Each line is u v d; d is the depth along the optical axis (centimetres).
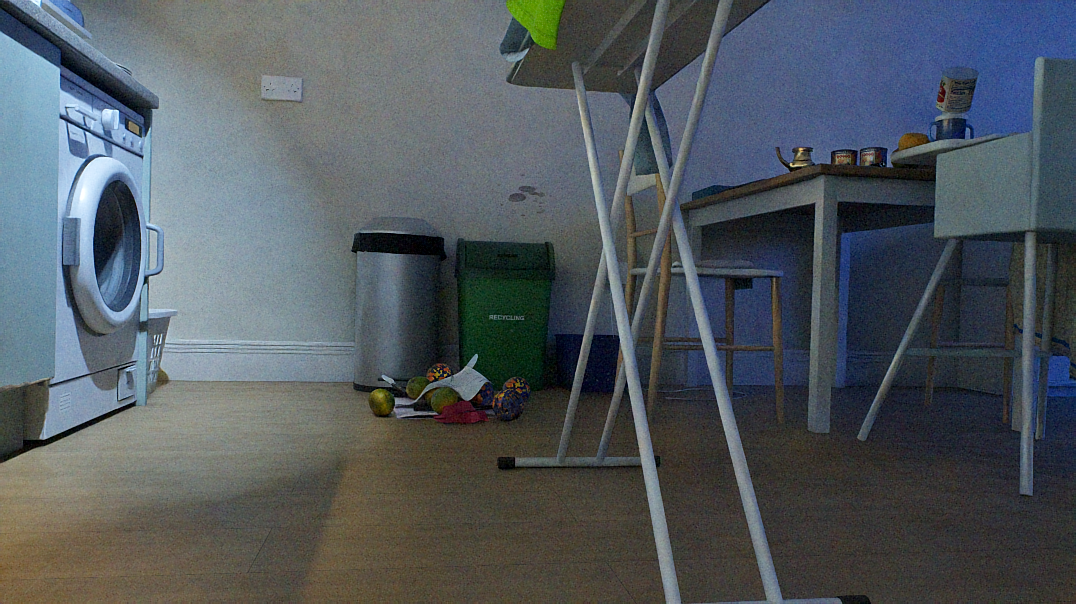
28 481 142.4
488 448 183.1
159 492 137.6
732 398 266.3
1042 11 346.7
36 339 160.8
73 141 180.6
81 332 187.8
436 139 304.4
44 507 126.8
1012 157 170.3
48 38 162.9
